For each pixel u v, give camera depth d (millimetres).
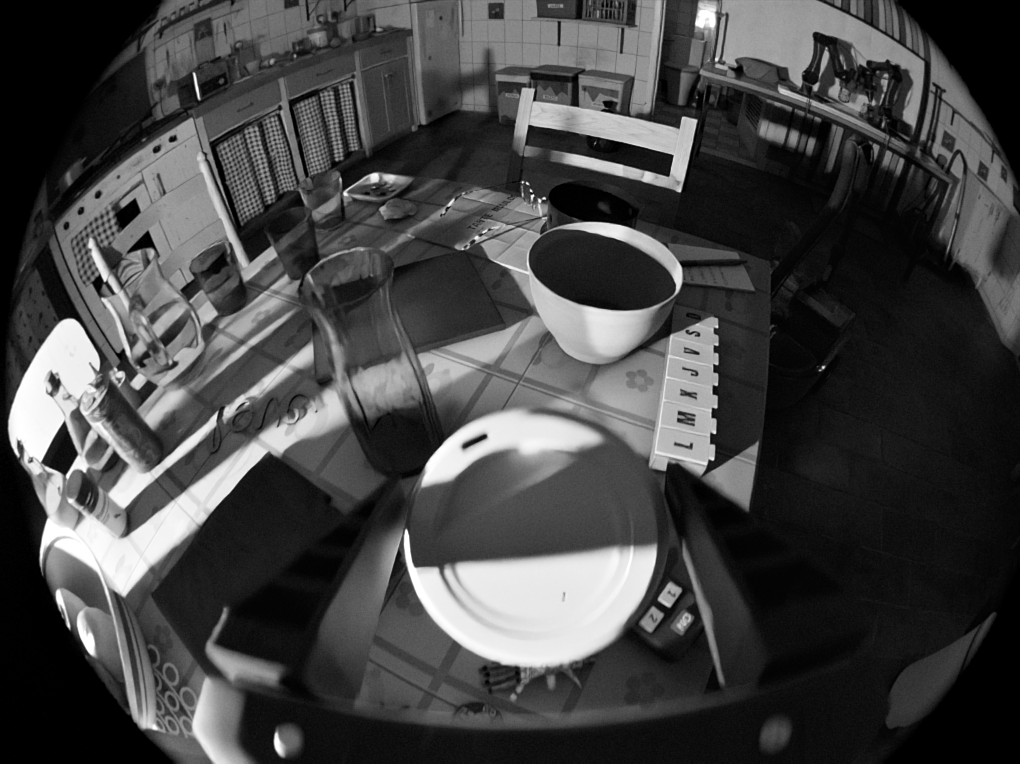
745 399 466
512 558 128
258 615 86
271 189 2129
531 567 127
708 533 104
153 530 337
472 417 450
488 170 2537
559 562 127
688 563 119
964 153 1671
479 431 140
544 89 2794
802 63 2002
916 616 837
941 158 1830
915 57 1366
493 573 127
